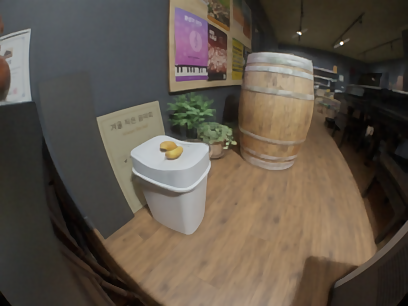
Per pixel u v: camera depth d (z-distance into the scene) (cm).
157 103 89.3
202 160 56.0
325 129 232.8
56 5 20.4
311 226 66.0
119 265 48.0
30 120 17.6
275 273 46.2
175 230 70.7
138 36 63.5
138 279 43.8
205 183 67.2
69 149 45.9
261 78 96.5
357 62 371.2
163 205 61.8
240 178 113.0
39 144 22.7
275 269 48.1
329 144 170.1
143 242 62.5
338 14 157.6
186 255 58.3
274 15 292.5
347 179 98.6
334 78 479.4
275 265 50.0
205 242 65.3
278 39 519.1
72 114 45.7
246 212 82.6
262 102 100.0
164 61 85.6
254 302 35.3
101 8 39.1
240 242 64.4
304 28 320.4
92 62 48.7
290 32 395.6
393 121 46.3
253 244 62.6
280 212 79.9
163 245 62.4
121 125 70.3
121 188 72.1
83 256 22.4
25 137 11.4
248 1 172.9
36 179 11.2
